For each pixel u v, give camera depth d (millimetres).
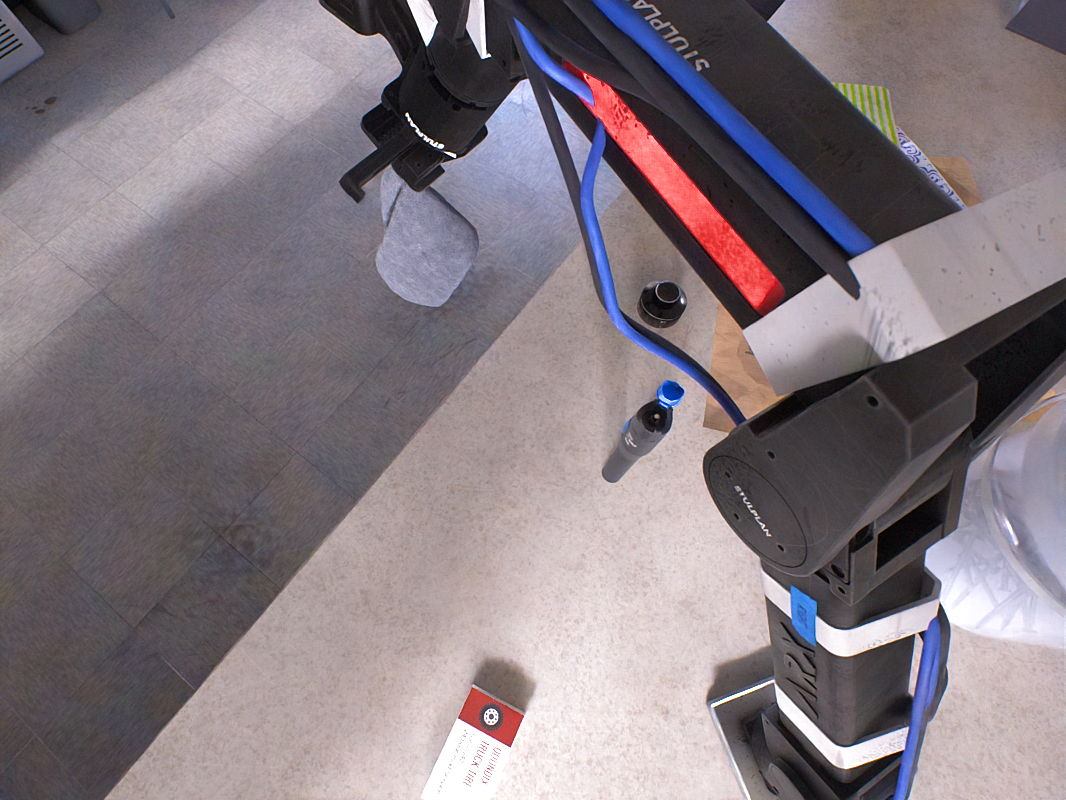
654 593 493
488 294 1780
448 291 557
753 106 158
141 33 2188
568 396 560
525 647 476
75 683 1367
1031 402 168
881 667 252
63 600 1435
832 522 163
